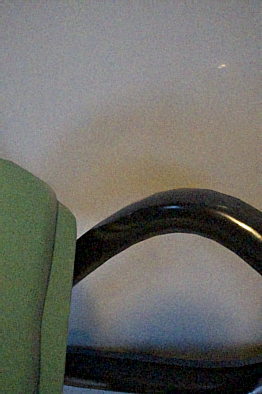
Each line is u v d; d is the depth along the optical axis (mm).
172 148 100
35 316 77
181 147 100
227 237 85
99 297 118
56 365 75
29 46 95
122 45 93
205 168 102
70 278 84
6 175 88
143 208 88
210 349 121
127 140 101
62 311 80
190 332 119
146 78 95
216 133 98
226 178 102
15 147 103
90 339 123
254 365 113
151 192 105
